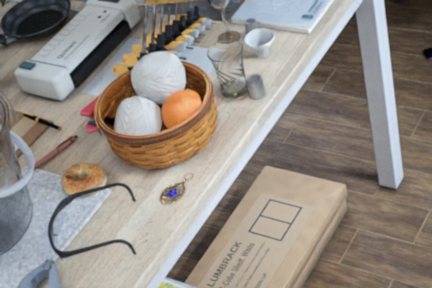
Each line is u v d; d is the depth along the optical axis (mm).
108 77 2148
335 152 3081
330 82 3383
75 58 2119
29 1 2463
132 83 1880
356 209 2855
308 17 2112
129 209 1774
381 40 2502
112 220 1761
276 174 2896
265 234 2704
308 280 2680
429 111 3131
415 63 3352
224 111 1943
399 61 3383
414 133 3062
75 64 2123
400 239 2720
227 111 1941
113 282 1634
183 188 1782
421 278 2590
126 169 1870
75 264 1692
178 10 2307
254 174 3091
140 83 1853
